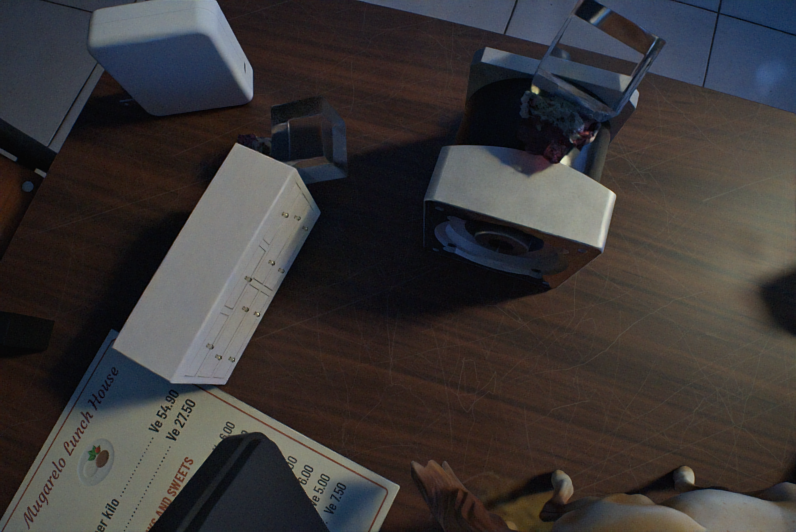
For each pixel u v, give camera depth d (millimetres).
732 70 1156
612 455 268
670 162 309
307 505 74
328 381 287
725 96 319
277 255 273
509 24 1221
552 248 252
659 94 322
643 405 273
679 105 319
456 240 279
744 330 280
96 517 272
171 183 325
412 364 287
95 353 299
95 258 315
